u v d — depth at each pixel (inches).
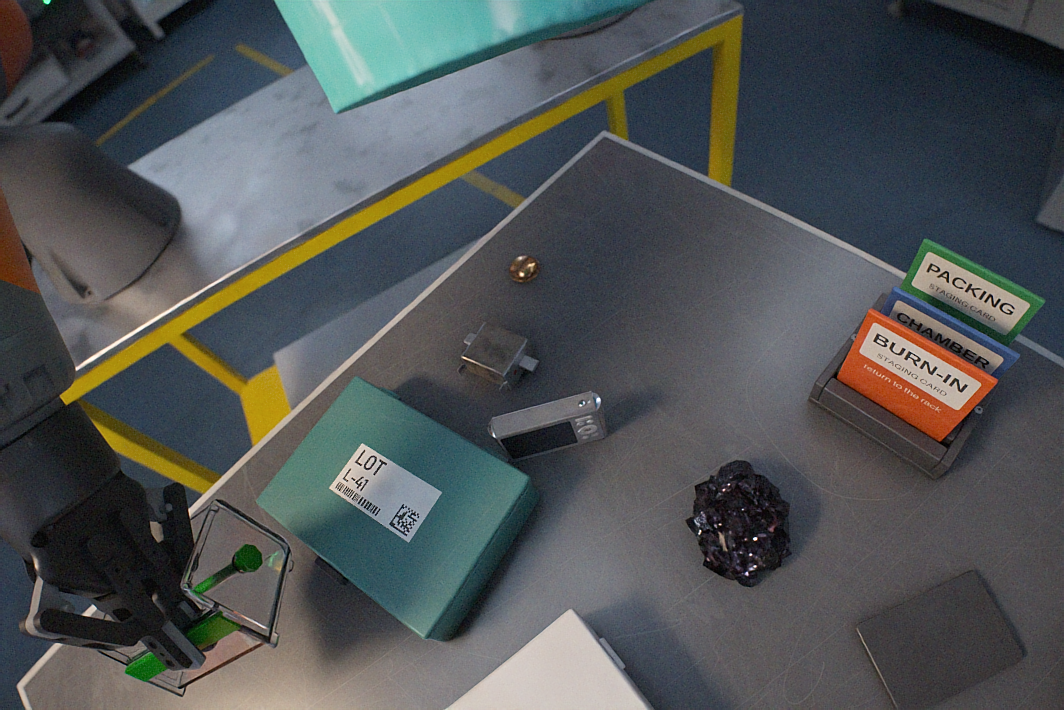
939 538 16.20
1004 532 15.84
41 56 111.55
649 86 80.93
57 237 29.44
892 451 17.54
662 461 19.12
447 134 33.46
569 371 21.53
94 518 11.97
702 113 76.00
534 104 33.30
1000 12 66.59
